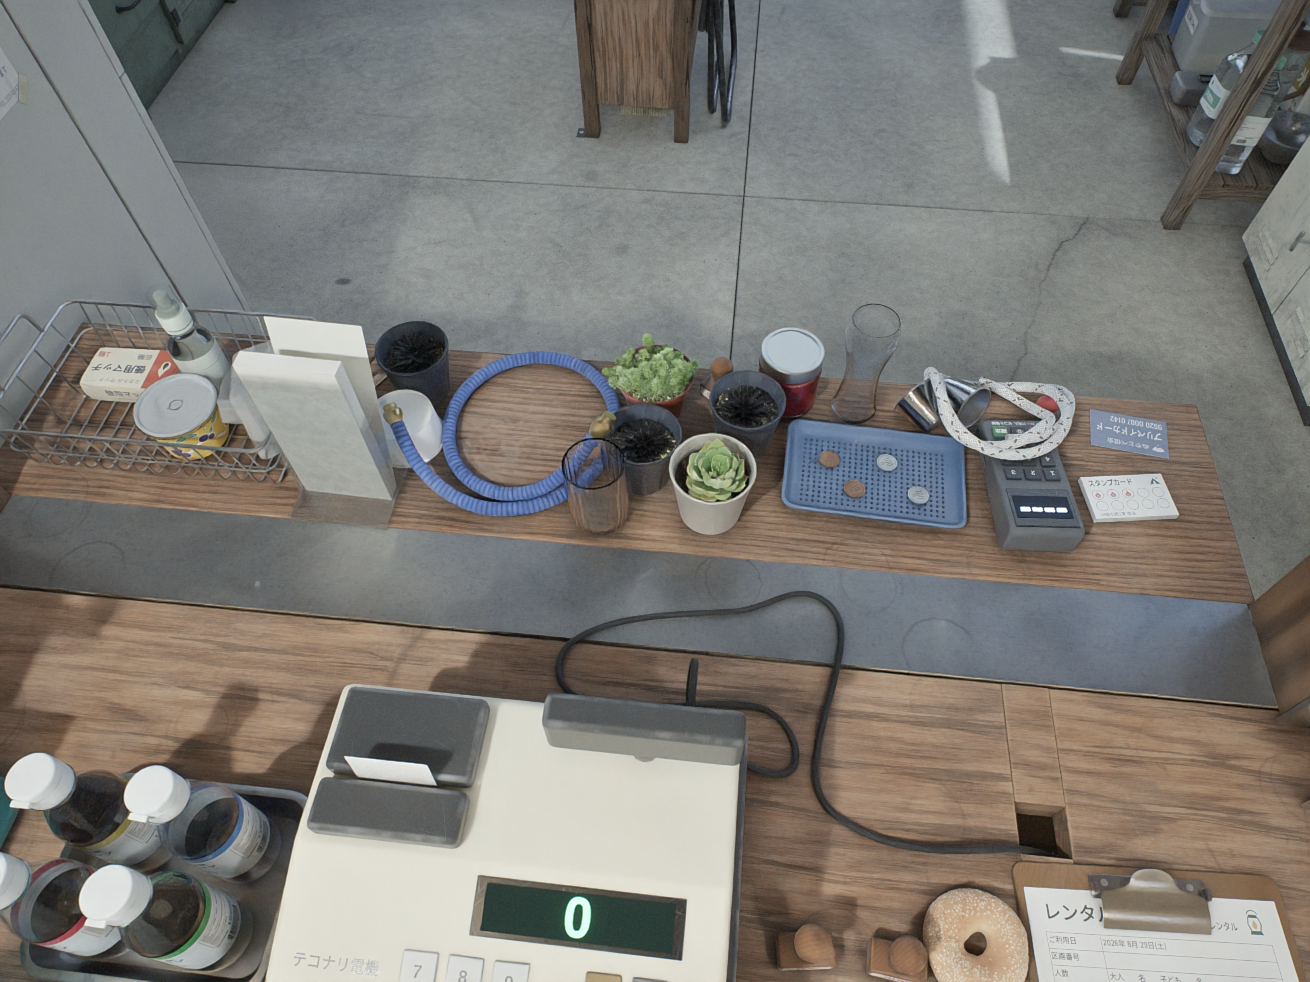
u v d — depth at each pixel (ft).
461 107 9.784
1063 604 3.057
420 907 2.021
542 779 2.149
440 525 3.264
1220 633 2.991
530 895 2.014
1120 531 3.218
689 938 1.979
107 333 3.828
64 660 2.989
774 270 8.278
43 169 4.022
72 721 2.870
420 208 8.832
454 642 3.010
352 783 2.094
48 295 4.112
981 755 2.776
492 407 3.575
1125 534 3.211
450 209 8.818
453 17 10.833
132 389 3.513
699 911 1.995
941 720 2.840
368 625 3.049
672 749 2.042
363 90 9.986
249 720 2.865
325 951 2.002
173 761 2.793
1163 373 7.520
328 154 9.337
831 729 2.827
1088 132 9.405
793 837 2.645
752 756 2.782
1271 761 2.756
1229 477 6.917
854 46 10.378
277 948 2.008
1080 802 2.693
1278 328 7.414
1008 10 10.782
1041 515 3.088
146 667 2.971
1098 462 3.390
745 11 10.838
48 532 3.266
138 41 9.387
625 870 2.031
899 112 9.643
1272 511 6.739
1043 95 9.789
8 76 3.788
